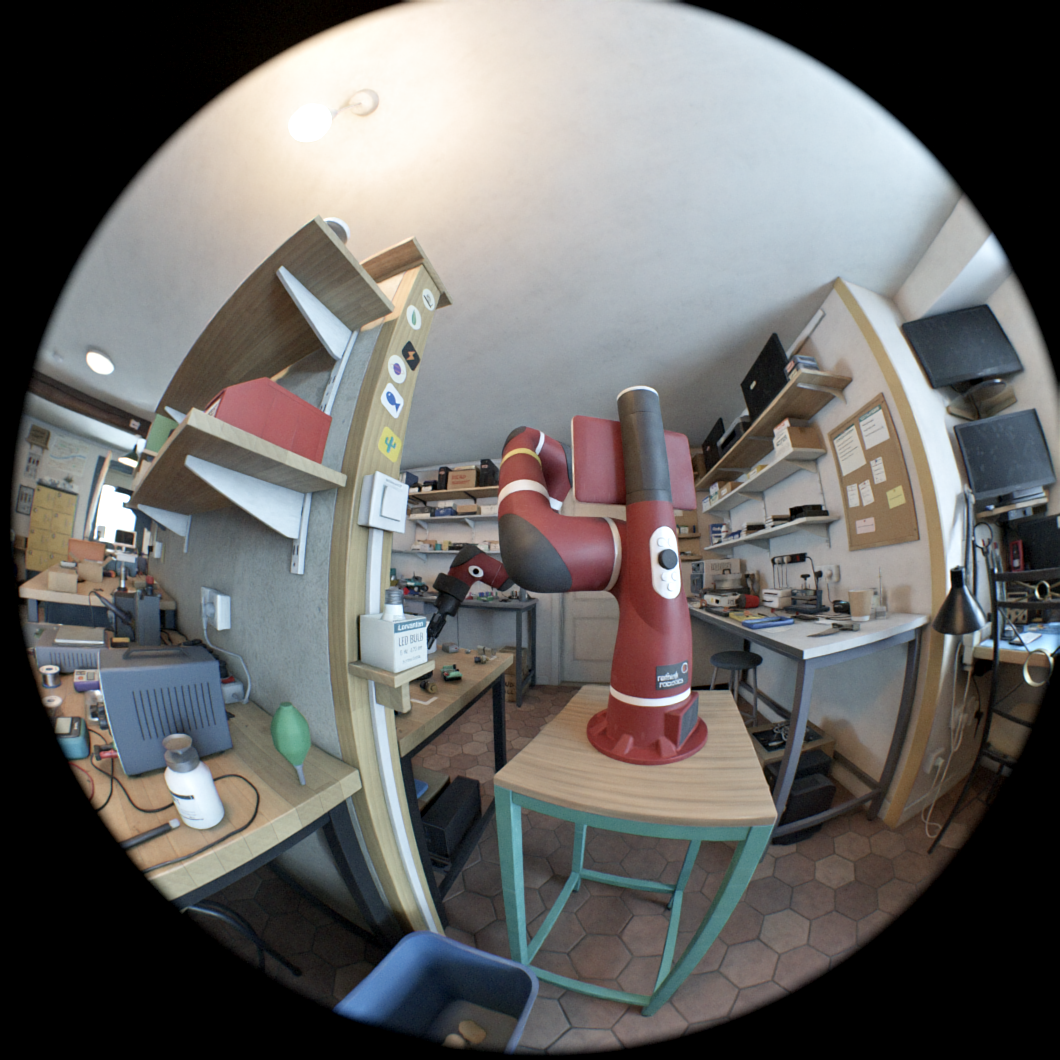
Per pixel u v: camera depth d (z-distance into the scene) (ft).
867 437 2.464
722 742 1.067
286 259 0.809
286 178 1.091
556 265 3.161
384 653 1.098
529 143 1.463
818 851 1.068
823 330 2.845
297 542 1.227
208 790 0.320
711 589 6.152
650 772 0.952
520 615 7.307
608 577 1.540
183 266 1.242
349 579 1.177
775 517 4.539
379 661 1.099
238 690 1.127
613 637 8.825
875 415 2.233
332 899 0.778
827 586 3.354
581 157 1.615
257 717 1.048
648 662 1.232
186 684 0.573
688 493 1.702
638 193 1.979
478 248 2.835
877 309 1.852
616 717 1.264
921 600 1.563
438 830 1.849
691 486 1.721
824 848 1.057
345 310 1.292
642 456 1.495
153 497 1.083
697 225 2.232
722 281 2.996
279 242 1.871
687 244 2.549
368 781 0.989
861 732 1.982
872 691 2.050
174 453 0.582
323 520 1.256
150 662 0.446
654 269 3.063
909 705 1.278
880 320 1.830
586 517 1.662
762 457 5.690
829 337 2.764
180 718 0.479
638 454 1.509
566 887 1.447
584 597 9.259
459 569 2.782
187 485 0.946
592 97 0.910
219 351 1.194
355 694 1.089
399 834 0.991
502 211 2.316
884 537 2.270
